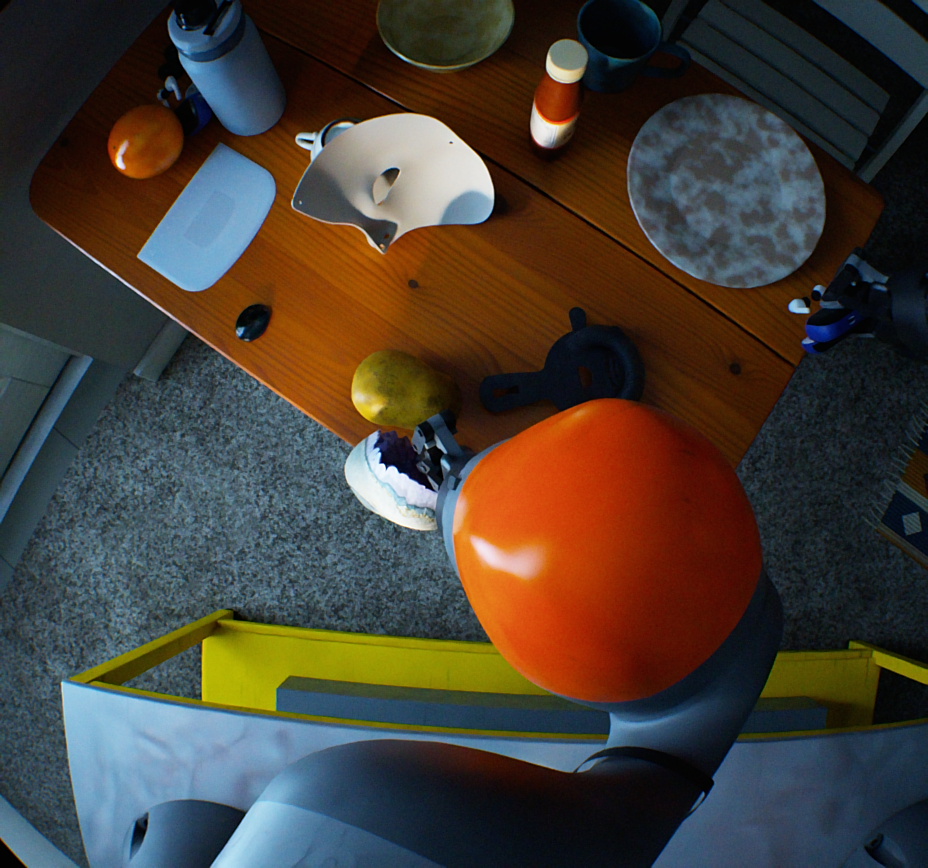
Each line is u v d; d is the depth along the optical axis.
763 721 1.244
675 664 0.323
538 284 0.793
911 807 0.805
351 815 0.225
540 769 0.270
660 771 0.320
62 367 1.504
